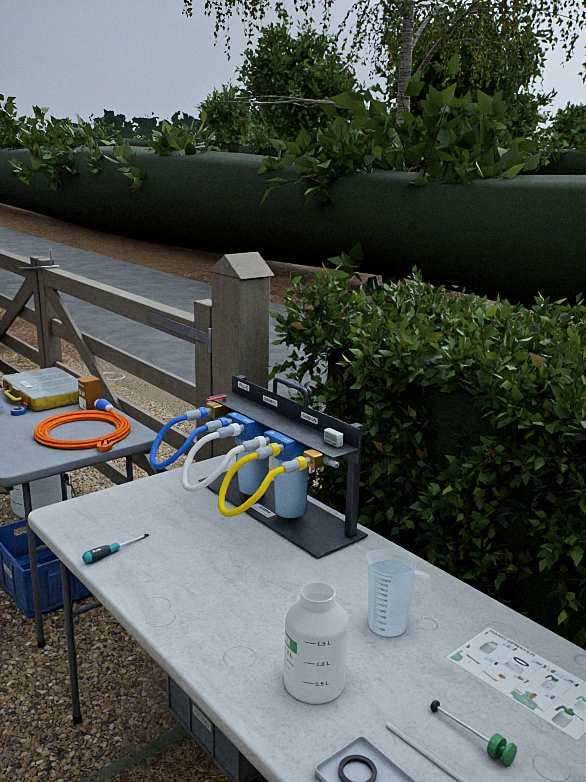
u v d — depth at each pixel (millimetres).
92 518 2079
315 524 2055
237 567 1854
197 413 2152
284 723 1357
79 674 2536
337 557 1912
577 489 1749
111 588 1754
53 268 3783
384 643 1583
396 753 1297
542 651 1573
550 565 1753
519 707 1413
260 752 1291
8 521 3537
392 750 1303
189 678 1464
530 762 1287
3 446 2554
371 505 2297
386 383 2210
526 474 1780
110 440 2590
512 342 1877
